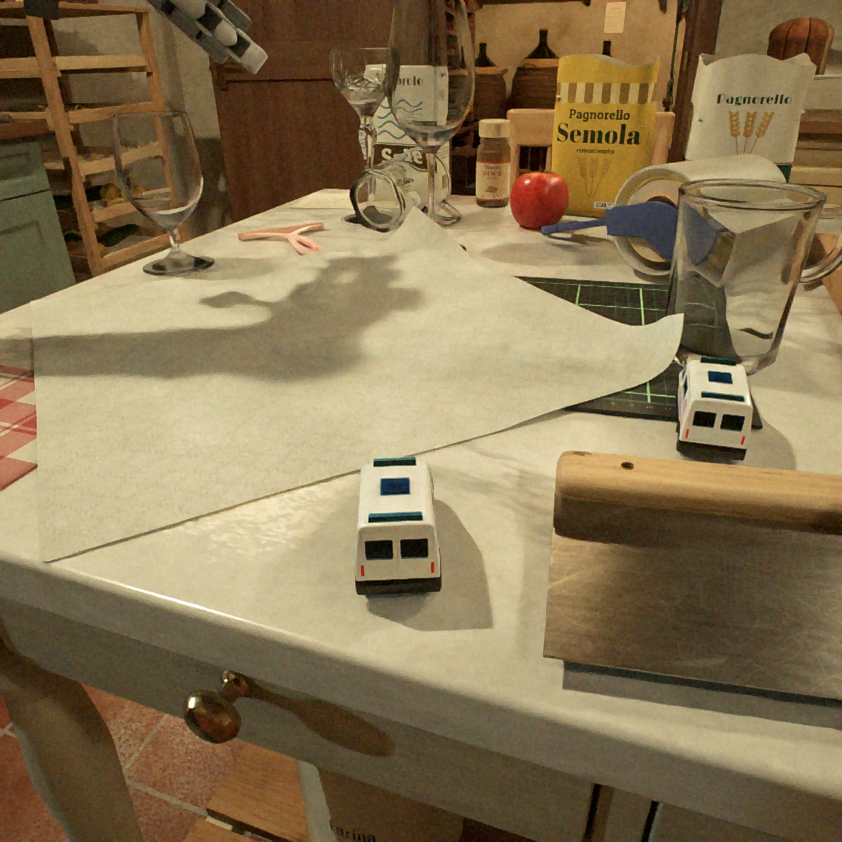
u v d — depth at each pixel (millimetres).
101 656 417
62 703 534
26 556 274
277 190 3028
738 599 231
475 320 493
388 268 625
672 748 195
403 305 533
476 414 370
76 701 548
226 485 314
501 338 460
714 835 301
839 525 265
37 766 546
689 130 747
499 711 212
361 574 239
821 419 363
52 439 352
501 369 416
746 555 251
